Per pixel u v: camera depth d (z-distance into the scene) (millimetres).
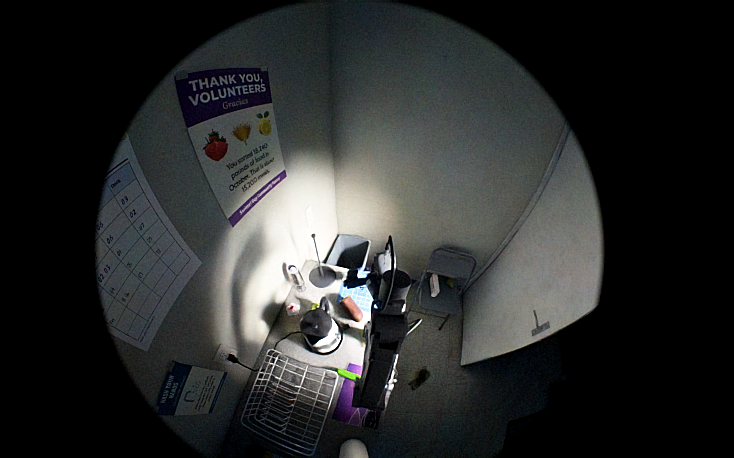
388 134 861
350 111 805
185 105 160
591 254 258
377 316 317
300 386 539
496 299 1085
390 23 330
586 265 286
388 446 784
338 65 589
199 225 315
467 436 699
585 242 303
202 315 345
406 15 266
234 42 150
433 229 1279
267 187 539
